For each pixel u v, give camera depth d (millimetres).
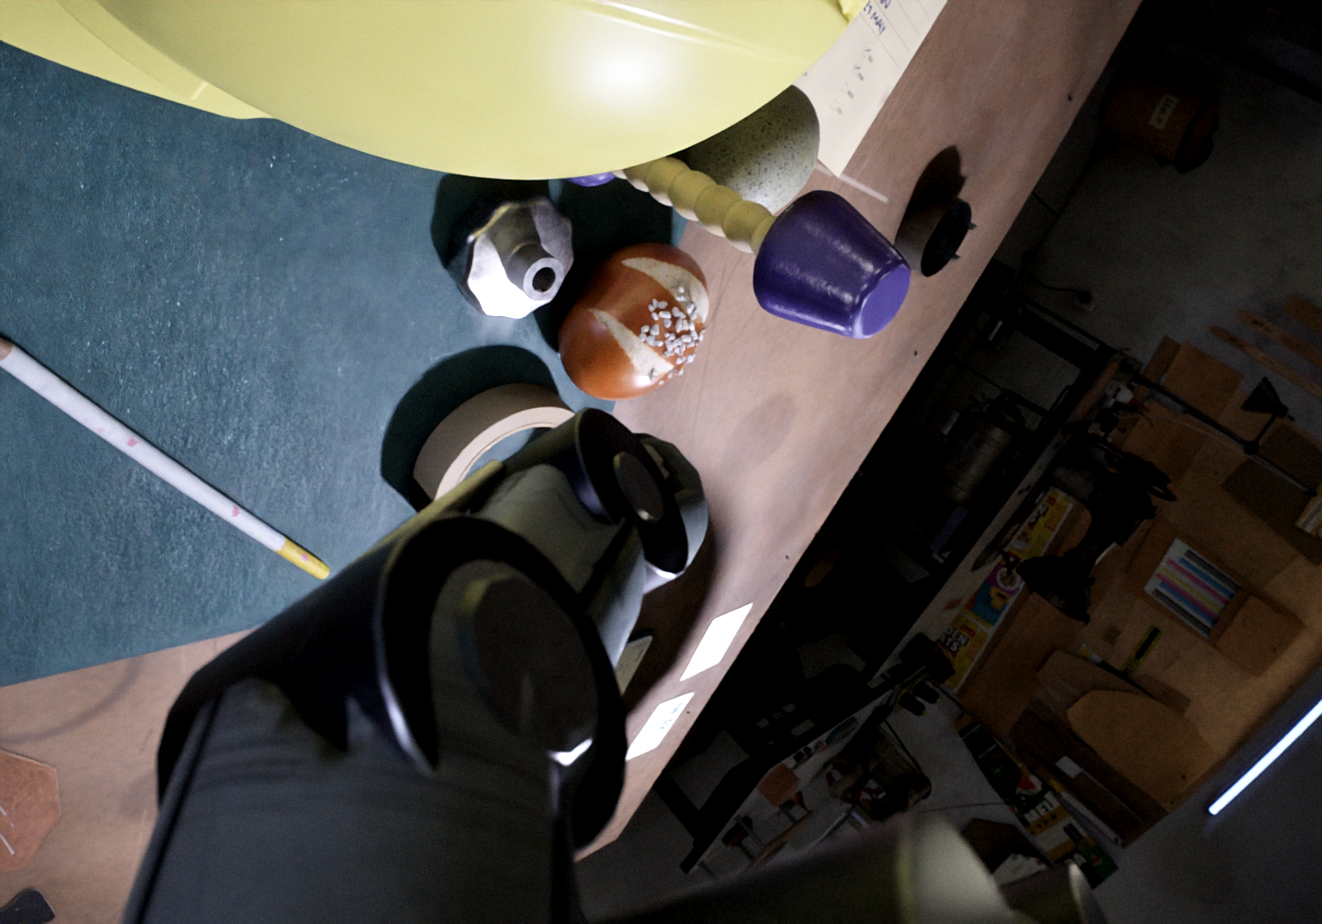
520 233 316
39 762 329
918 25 424
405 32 123
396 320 322
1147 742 2964
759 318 507
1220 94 2641
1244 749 2746
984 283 2983
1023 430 2117
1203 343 2779
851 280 233
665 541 63
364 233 288
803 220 240
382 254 299
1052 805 3230
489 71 133
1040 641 3265
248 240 260
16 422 239
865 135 459
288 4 117
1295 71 2448
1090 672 3102
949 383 3433
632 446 67
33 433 246
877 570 2461
